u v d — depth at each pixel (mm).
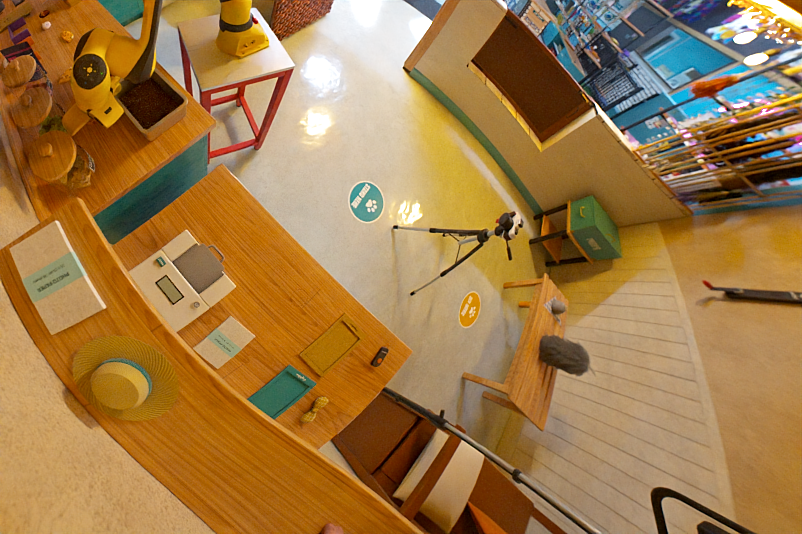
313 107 1840
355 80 1964
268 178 1563
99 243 329
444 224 1208
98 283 295
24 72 715
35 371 178
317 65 2068
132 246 715
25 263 294
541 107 886
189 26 1142
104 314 269
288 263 663
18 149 709
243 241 714
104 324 260
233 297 618
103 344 240
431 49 1677
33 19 1164
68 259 303
